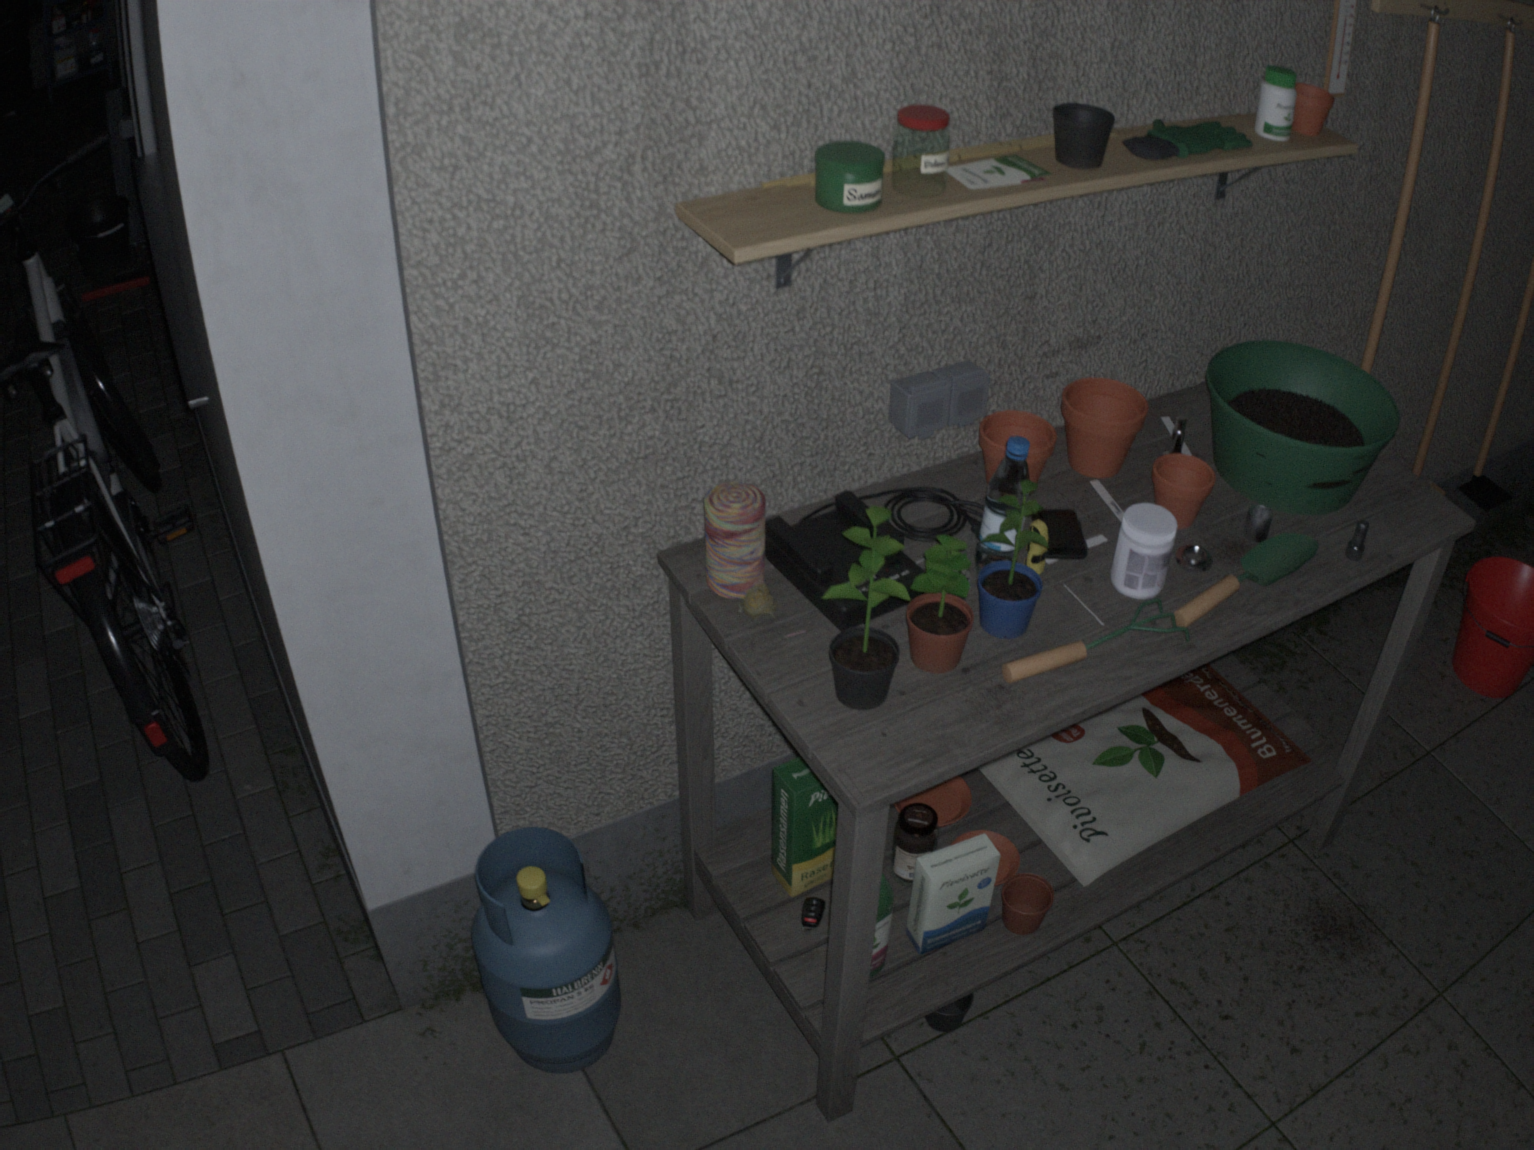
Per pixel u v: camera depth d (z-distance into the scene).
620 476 1.896
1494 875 2.559
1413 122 2.339
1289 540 2.015
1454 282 2.731
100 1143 1.999
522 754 2.111
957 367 2.083
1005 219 1.975
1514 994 2.304
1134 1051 2.277
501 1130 2.136
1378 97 2.244
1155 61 1.935
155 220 2.640
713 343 1.844
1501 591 3.063
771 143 1.702
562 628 2.004
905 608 1.902
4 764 2.724
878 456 2.129
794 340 1.912
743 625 1.868
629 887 2.438
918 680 1.787
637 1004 2.357
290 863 2.575
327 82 1.362
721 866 2.342
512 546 1.870
